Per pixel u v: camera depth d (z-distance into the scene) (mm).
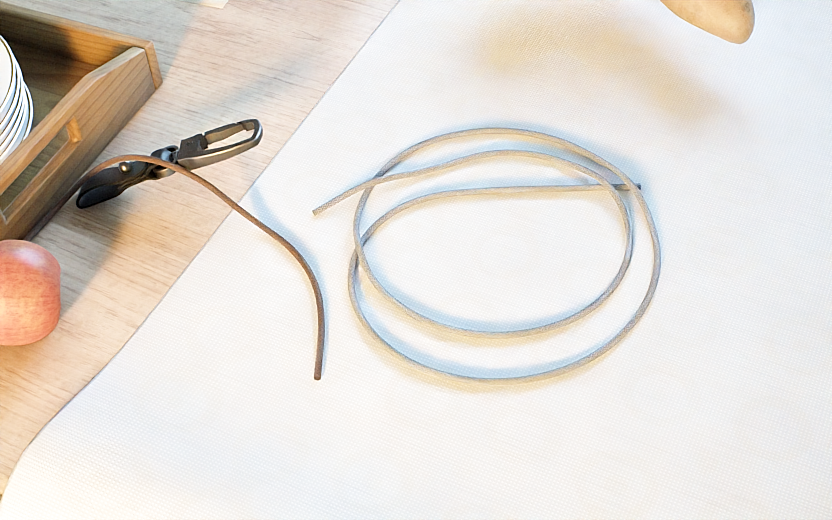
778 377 647
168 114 822
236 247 730
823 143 771
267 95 831
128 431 629
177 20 896
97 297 710
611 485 605
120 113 804
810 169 755
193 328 688
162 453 618
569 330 675
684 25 862
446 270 710
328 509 594
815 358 654
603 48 848
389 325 683
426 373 656
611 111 801
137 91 815
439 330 679
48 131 733
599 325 676
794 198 739
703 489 601
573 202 744
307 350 673
